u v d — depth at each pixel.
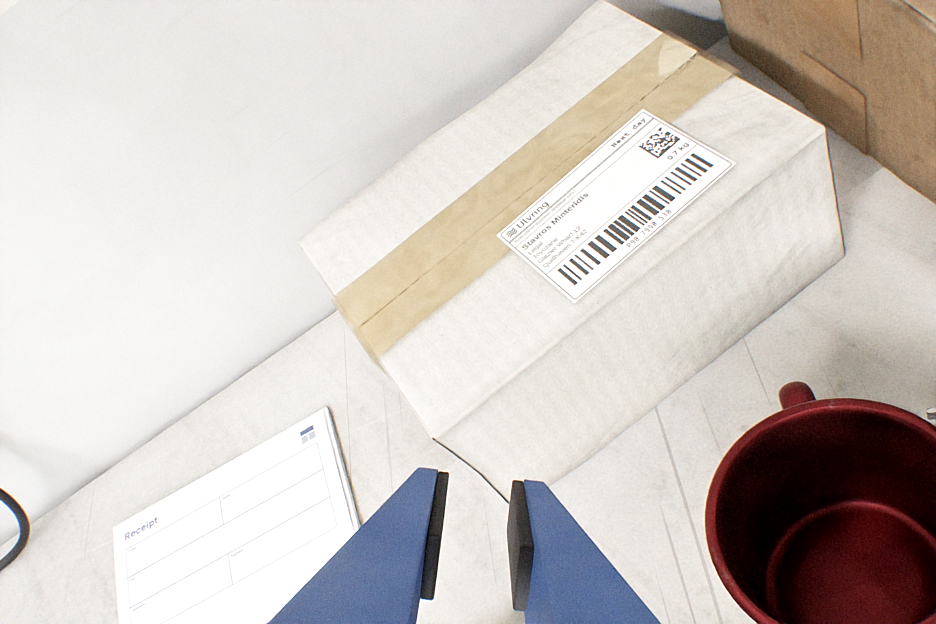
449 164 0.453
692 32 0.563
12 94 0.419
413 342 0.398
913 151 0.418
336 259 0.450
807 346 0.421
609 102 0.427
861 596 0.349
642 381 0.418
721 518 0.315
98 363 0.539
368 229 0.452
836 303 0.426
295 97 0.480
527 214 0.408
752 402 0.417
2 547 0.579
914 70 0.375
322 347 0.555
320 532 0.474
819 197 0.396
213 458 0.543
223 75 0.456
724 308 0.415
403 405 0.503
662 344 0.409
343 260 0.447
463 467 0.464
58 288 0.496
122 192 0.474
